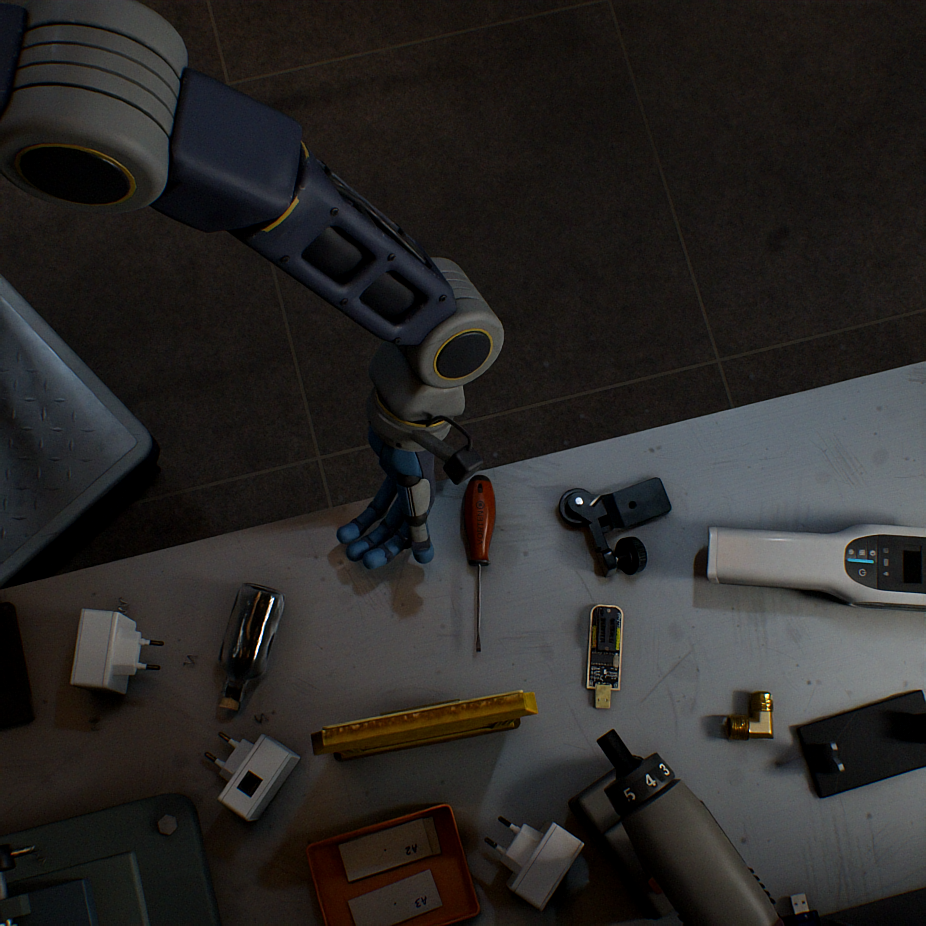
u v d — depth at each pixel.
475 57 2.306
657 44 2.319
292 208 0.905
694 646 1.257
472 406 2.186
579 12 2.327
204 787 1.222
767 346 2.217
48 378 1.991
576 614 1.260
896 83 2.315
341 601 1.258
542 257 2.238
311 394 2.183
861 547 1.220
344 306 0.991
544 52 2.311
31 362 1.995
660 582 1.268
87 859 1.178
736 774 1.235
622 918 1.208
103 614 1.176
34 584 1.254
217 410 2.175
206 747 1.229
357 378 2.190
